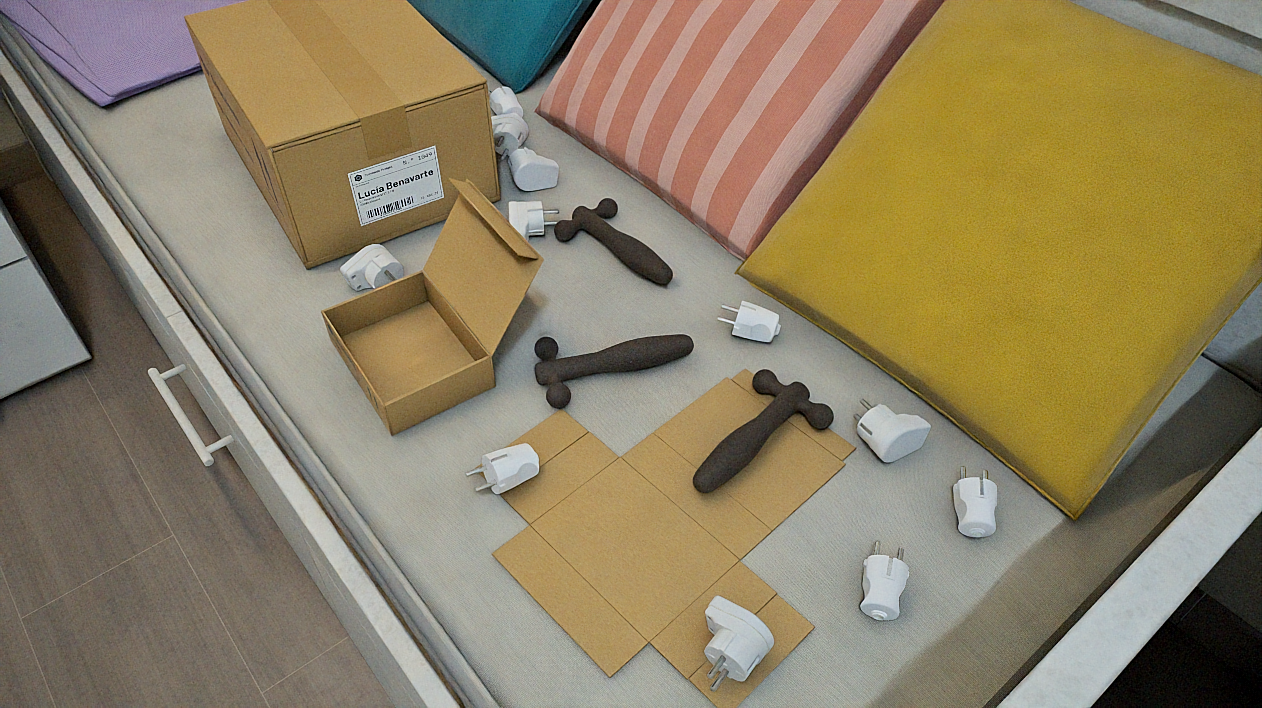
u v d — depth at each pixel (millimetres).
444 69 998
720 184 1008
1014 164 822
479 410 874
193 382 1276
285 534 1234
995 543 779
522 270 841
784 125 979
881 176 893
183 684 1144
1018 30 865
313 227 980
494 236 871
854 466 831
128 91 1248
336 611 1145
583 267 1021
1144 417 783
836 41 967
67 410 1448
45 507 1322
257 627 1197
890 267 865
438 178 1029
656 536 776
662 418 868
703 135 1018
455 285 907
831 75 970
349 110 940
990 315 807
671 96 1045
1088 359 769
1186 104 781
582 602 733
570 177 1136
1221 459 860
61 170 1419
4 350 1388
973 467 832
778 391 867
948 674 708
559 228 1035
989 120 845
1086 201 787
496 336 859
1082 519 803
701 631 716
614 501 800
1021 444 798
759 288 991
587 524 783
